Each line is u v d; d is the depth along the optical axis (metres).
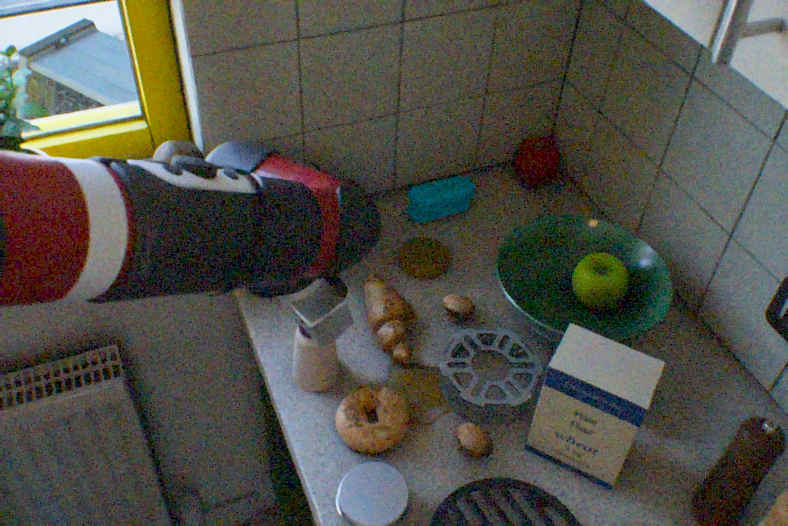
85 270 0.459
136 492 1.411
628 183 1.201
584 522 0.897
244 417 1.573
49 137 1.131
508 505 0.908
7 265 0.417
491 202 1.293
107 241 0.464
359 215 0.681
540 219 1.139
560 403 0.875
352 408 0.959
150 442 1.506
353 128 1.183
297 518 1.692
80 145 1.134
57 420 1.206
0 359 1.220
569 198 1.309
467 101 1.238
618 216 1.246
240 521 1.810
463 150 1.307
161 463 1.564
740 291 1.036
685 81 1.034
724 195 1.020
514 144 1.347
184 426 1.515
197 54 1.004
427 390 1.016
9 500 1.292
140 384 1.386
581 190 1.325
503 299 1.138
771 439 0.791
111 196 0.470
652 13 1.060
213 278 0.548
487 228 1.247
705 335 1.106
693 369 1.061
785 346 0.986
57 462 1.271
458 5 1.112
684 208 1.097
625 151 1.188
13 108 0.908
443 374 0.983
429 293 1.140
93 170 0.476
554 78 1.281
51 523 1.381
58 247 0.438
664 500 0.921
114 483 1.368
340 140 1.189
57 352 1.258
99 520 1.424
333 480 0.920
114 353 1.245
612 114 1.195
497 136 1.317
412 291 1.141
